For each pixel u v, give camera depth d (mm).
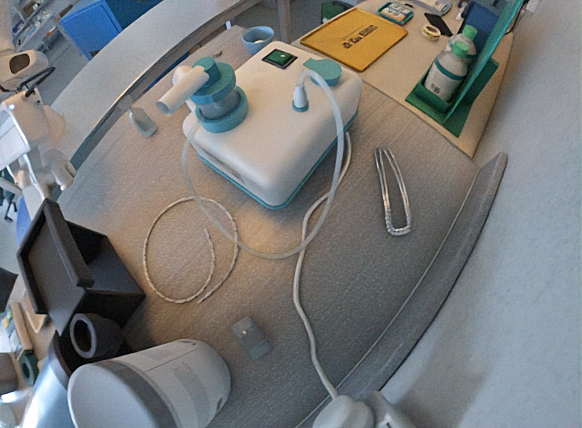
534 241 136
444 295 226
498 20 318
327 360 270
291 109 252
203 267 307
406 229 299
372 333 276
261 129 246
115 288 294
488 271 183
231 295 296
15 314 268
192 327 287
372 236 308
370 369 229
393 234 299
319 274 299
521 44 451
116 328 213
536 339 84
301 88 222
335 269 299
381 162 326
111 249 310
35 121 165
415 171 329
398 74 532
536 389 62
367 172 331
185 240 318
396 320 271
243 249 311
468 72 488
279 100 256
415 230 306
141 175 350
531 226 149
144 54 570
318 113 249
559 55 178
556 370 58
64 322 175
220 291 298
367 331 277
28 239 192
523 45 422
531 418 53
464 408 100
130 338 283
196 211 328
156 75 586
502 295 142
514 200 201
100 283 297
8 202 1400
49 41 2415
